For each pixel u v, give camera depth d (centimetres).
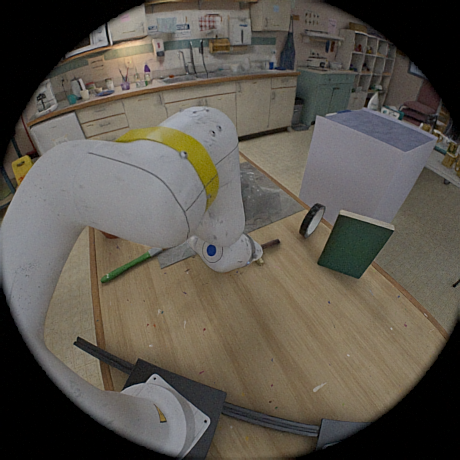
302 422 31.1
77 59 193.3
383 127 112.6
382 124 116.4
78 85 190.5
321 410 32.2
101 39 167.8
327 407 32.5
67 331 120.0
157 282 51.6
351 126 111.2
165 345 41.0
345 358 38.3
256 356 39.5
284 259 55.9
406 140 100.1
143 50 223.6
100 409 12.4
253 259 43.7
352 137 105.3
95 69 211.4
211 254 35.8
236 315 45.5
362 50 327.9
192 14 219.0
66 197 15.0
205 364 38.6
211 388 33.5
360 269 48.7
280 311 45.9
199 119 17.4
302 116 363.2
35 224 16.0
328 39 318.4
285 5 227.4
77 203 14.7
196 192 15.1
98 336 41.8
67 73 197.3
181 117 17.3
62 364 15.0
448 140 145.4
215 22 220.5
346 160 114.2
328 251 49.7
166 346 40.9
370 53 343.2
